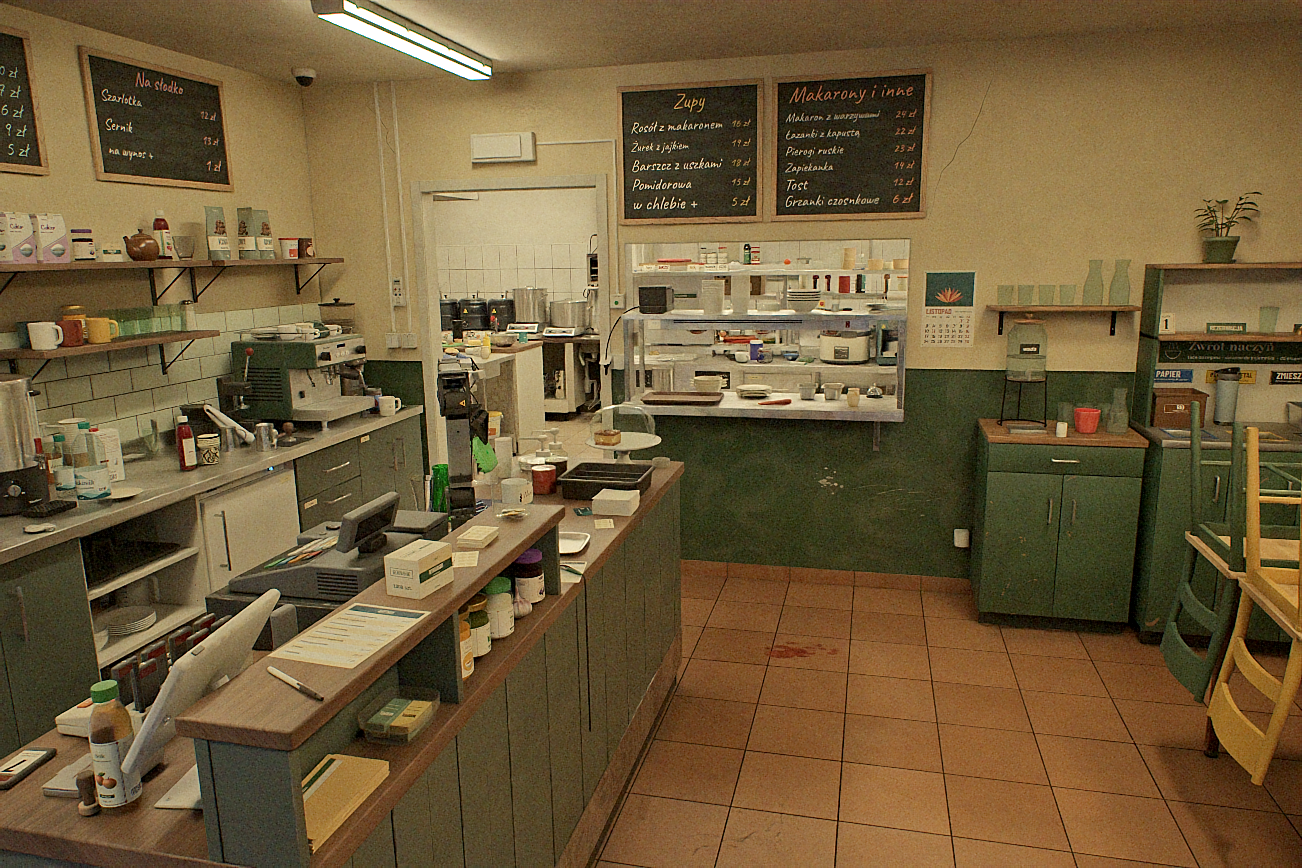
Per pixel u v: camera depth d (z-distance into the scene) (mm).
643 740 2957
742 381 6436
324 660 1294
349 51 3948
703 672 3667
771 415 4312
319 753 1377
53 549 2715
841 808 2761
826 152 4175
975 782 2883
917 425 4342
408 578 1517
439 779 1535
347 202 4825
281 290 4650
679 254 9078
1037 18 3563
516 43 3847
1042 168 3982
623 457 3227
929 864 2504
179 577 3400
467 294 9724
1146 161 3879
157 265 3529
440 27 3557
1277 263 3623
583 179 4478
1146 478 3826
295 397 4210
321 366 4147
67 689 2780
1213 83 3761
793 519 4588
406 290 4834
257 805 1143
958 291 4170
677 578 3412
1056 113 3924
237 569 3523
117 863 1220
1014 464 3858
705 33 3723
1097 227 3977
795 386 6352
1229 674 2548
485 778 1719
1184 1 3347
